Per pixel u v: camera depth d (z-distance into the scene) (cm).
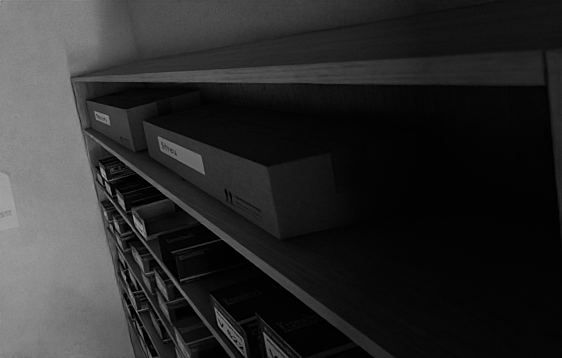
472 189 28.3
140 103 64.3
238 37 55.1
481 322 17.5
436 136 30.3
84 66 99.5
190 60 43.0
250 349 32.9
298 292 22.8
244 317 34.2
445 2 28.5
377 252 24.0
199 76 28.1
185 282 47.1
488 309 18.1
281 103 47.5
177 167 46.3
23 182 101.2
